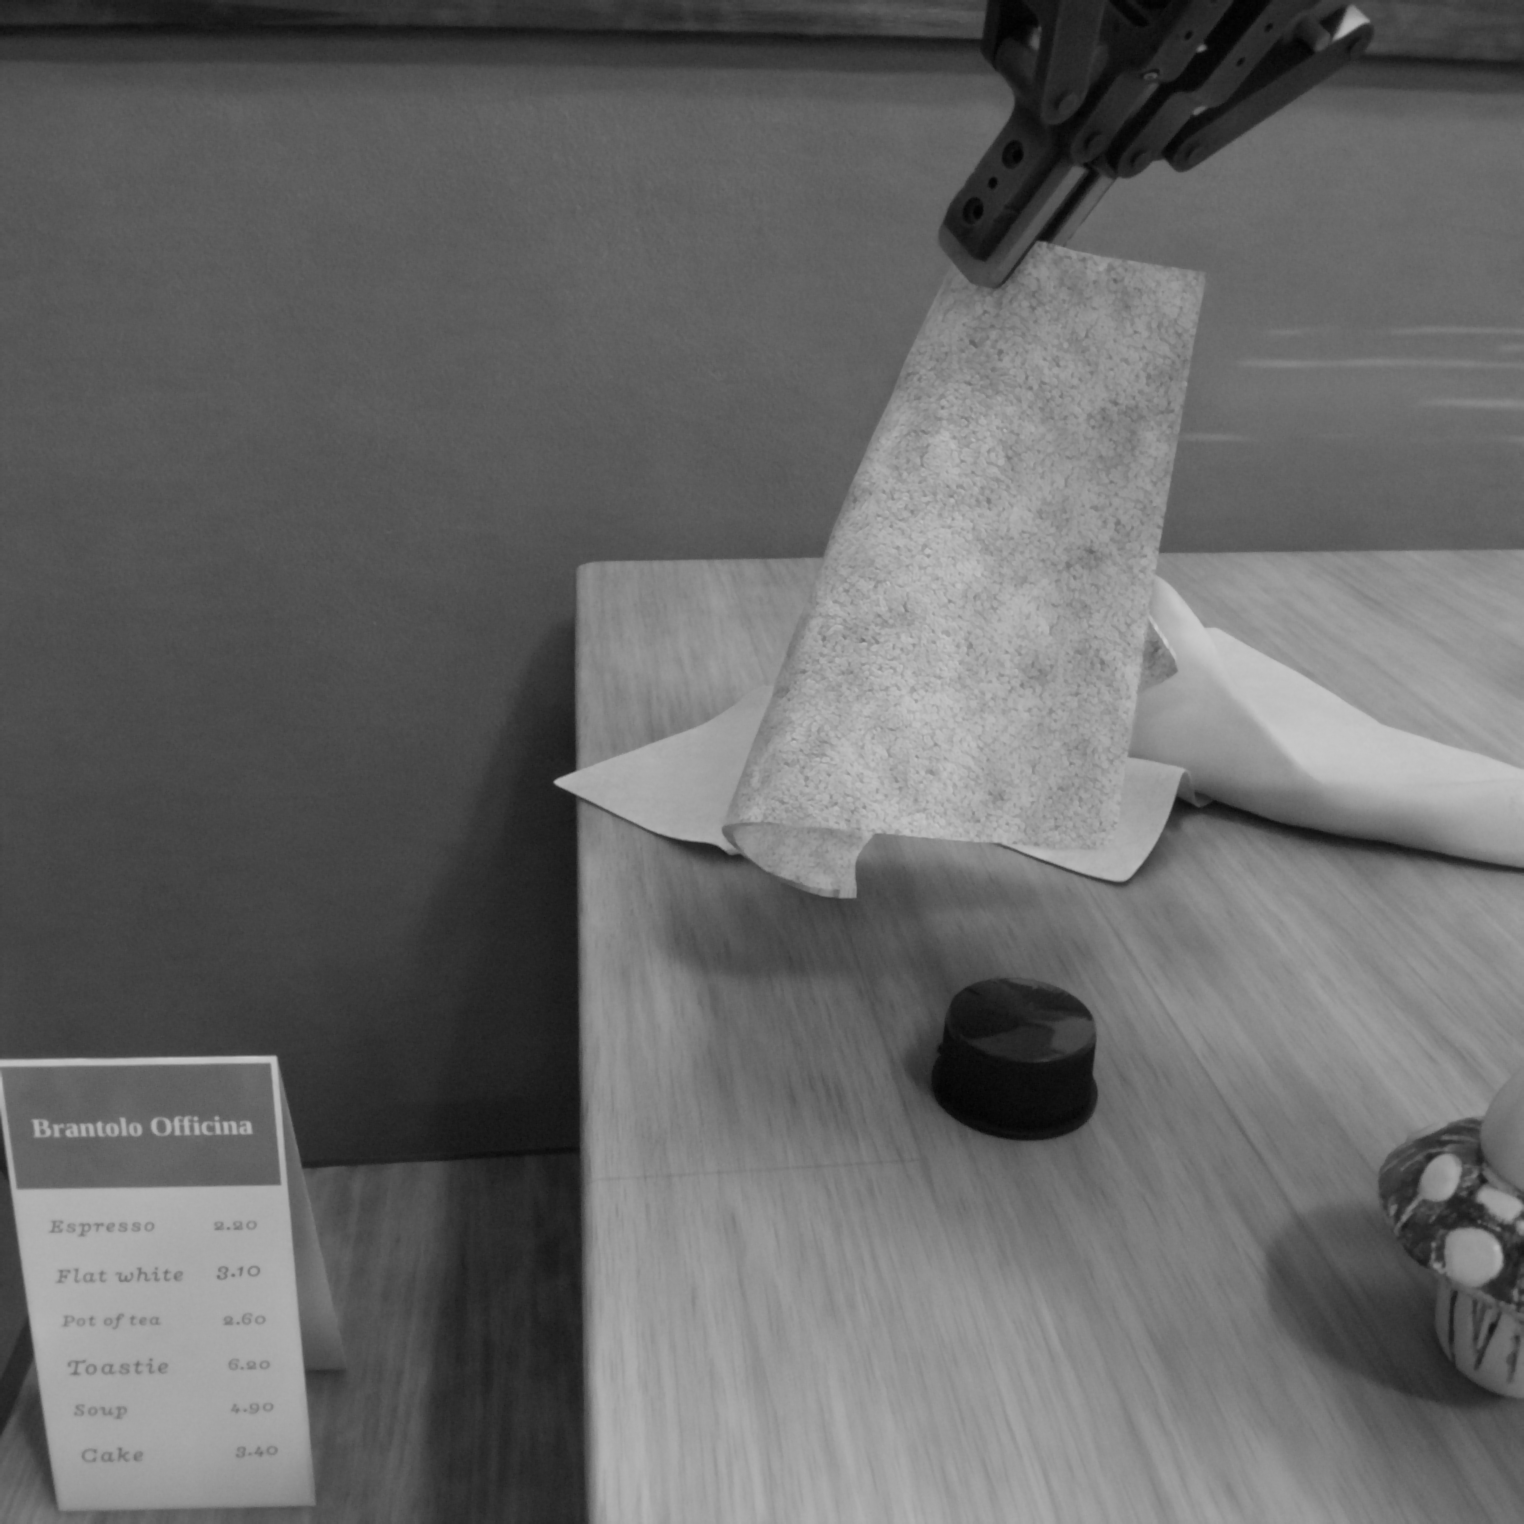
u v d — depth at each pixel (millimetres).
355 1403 653
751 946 461
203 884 920
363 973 959
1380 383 876
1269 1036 421
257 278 781
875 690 391
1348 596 799
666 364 824
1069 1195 358
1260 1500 279
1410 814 515
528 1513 604
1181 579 821
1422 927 478
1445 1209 291
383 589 857
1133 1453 289
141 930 928
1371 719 633
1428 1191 296
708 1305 324
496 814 924
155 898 920
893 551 388
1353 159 821
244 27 723
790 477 858
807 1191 358
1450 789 518
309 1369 669
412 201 775
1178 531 899
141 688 865
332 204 771
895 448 390
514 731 903
